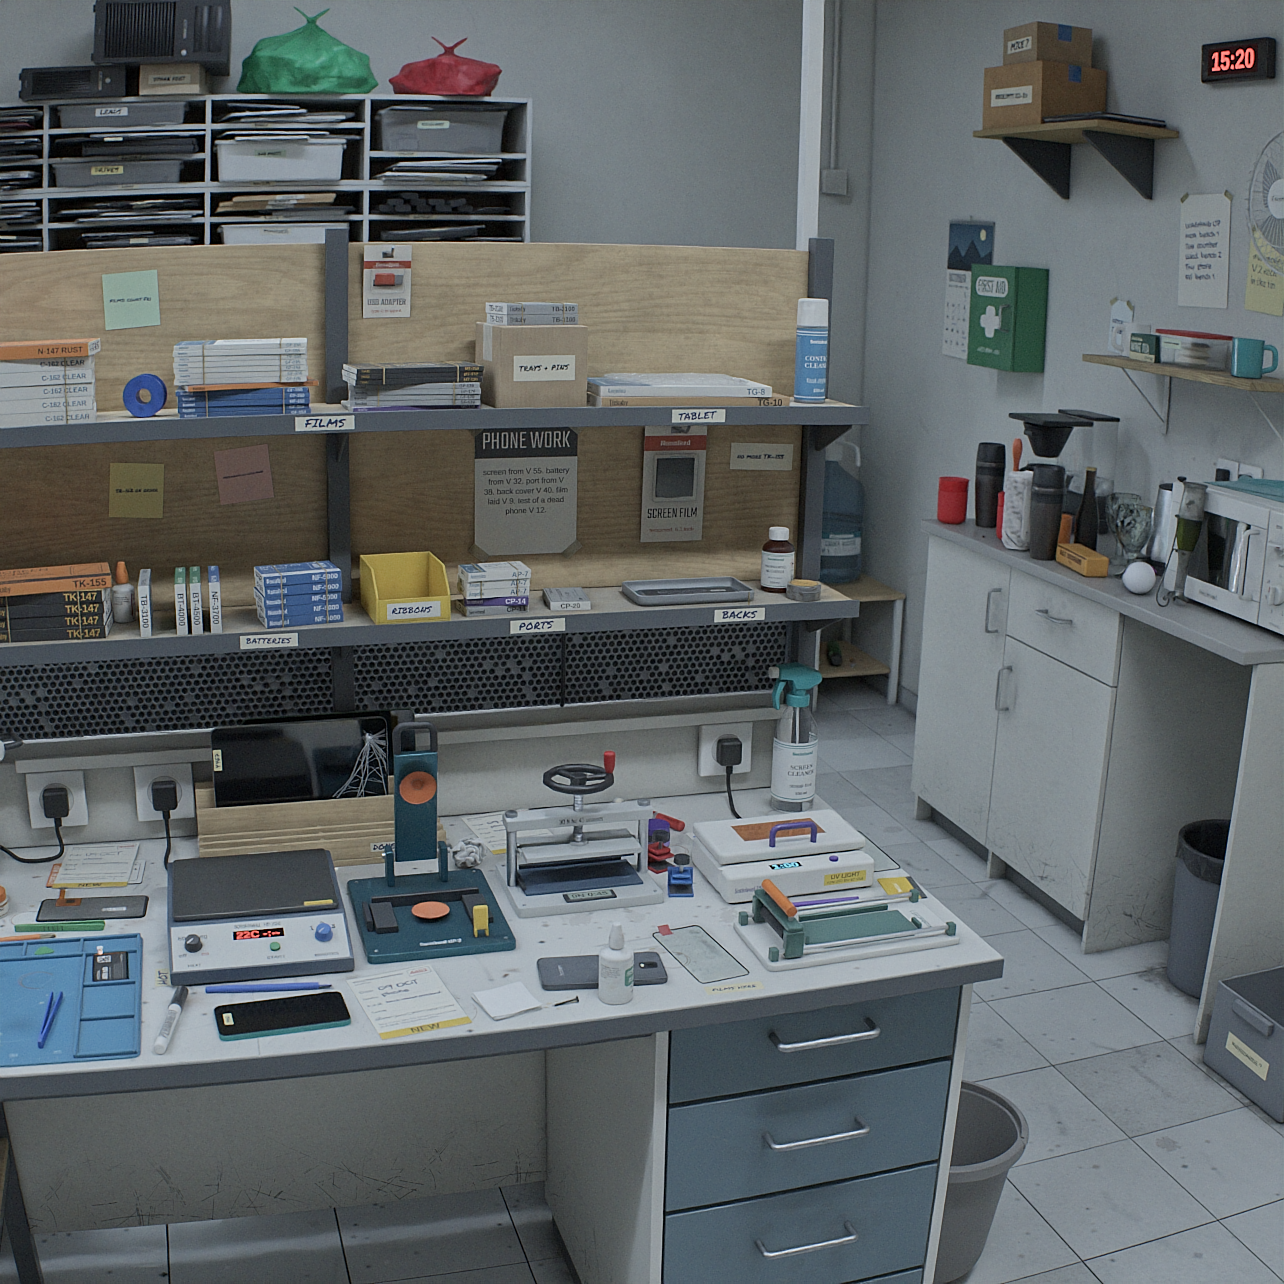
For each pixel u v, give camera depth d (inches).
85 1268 87.03
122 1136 83.26
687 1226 70.65
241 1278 87.94
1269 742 113.27
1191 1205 97.51
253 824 79.43
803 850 77.40
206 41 161.73
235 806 79.37
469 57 189.10
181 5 159.58
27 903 71.74
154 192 169.03
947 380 194.78
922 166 196.15
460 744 85.19
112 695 79.62
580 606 80.02
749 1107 69.78
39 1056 57.44
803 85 83.47
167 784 78.80
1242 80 130.12
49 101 161.73
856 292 215.65
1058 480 138.69
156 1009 62.39
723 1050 68.38
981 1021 124.49
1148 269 150.02
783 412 79.16
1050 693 139.53
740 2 198.35
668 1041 67.79
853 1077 71.46
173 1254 89.57
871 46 206.04
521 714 87.49
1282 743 113.79
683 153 201.95
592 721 86.79
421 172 177.78
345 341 76.31
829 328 84.70
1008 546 145.61
